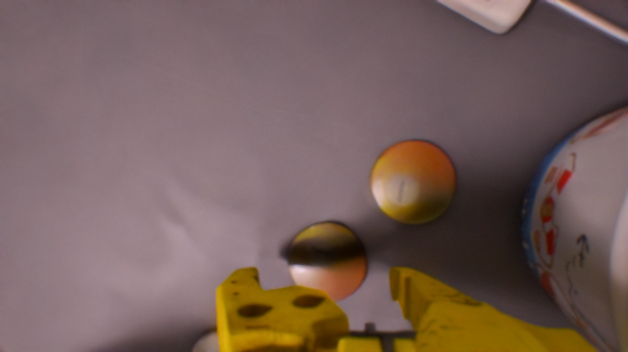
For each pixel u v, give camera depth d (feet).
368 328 0.241
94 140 0.596
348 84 0.521
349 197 0.525
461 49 0.494
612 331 0.272
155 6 0.572
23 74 0.617
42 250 0.618
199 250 0.568
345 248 0.514
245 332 0.206
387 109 0.513
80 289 0.607
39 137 0.614
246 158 0.551
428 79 0.502
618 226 0.238
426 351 0.189
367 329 0.242
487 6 0.443
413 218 0.498
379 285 0.520
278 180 0.543
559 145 0.434
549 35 0.474
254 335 0.207
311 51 0.530
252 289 0.385
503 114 0.486
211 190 0.562
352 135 0.522
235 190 0.555
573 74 0.470
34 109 0.615
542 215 0.390
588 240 0.291
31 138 0.617
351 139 0.522
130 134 0.584
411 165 0.494
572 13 0.445
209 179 0.562
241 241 0.555
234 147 0.554
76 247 0.606
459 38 0.494
